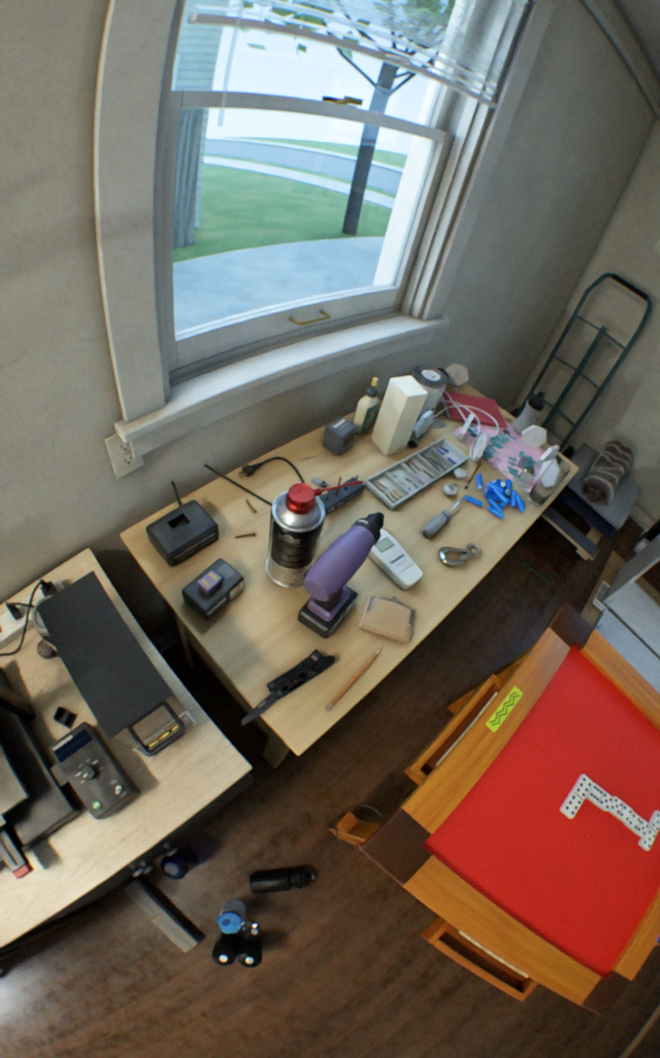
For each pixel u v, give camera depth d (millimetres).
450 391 1423
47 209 340
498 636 1785
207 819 1161
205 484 1059
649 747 829
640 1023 720
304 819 1230
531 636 1817
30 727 601
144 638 779
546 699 864
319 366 1031
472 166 792
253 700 724
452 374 1424
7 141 219
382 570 939
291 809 1242
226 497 966
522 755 781
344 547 669
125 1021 624
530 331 1981
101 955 770
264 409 1023
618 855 664
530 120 731
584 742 817
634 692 892
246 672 751
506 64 497
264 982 856
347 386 1215
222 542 896
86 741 591
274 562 815
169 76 284
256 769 1297
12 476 595
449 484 1113
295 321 920
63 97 220
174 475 946
